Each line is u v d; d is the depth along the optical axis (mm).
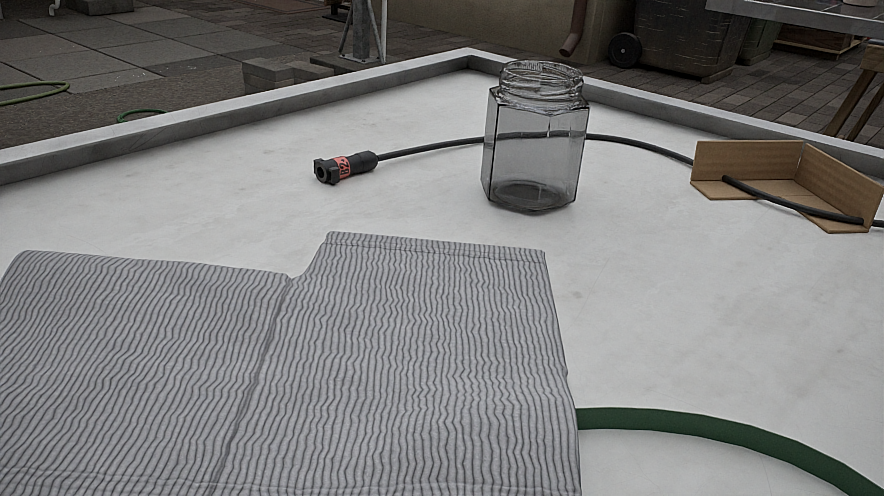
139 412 332
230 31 4434
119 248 469
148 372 356
